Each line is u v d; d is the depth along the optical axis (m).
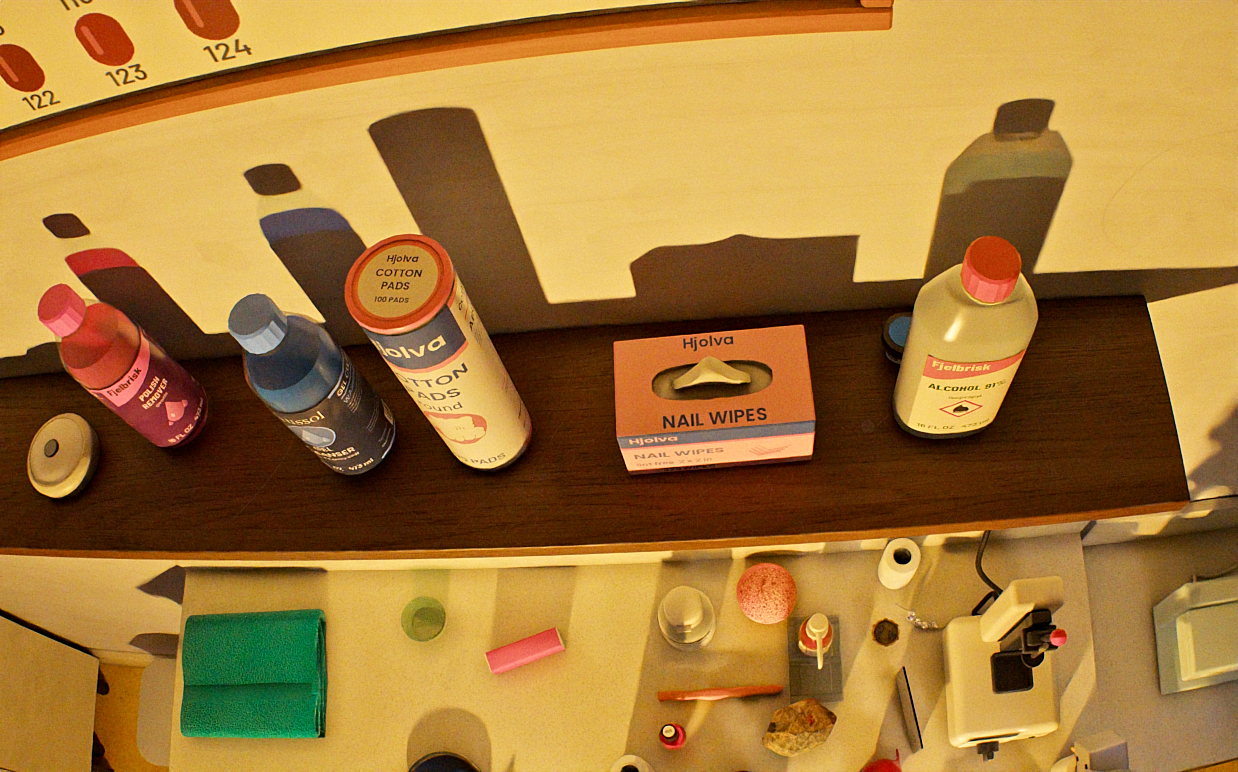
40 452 0.752
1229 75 0.469
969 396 0.604
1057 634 0.853
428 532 0.699
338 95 0.523
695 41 0.488
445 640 1.249
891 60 0.494
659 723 1.164
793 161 0.574
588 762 1.156
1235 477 1.064
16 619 1.925
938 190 0.594
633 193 0.606
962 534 1.163
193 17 0.452
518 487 0.703
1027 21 0.458
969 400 0.610
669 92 0.524
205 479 0.746
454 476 0.714
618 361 0.659
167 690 1.775
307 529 0.714
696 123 0.546
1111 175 0.567
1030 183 0.581
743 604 1.188
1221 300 0.694
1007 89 0.506
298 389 0.603
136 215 0.616
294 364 0.676
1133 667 1.149
